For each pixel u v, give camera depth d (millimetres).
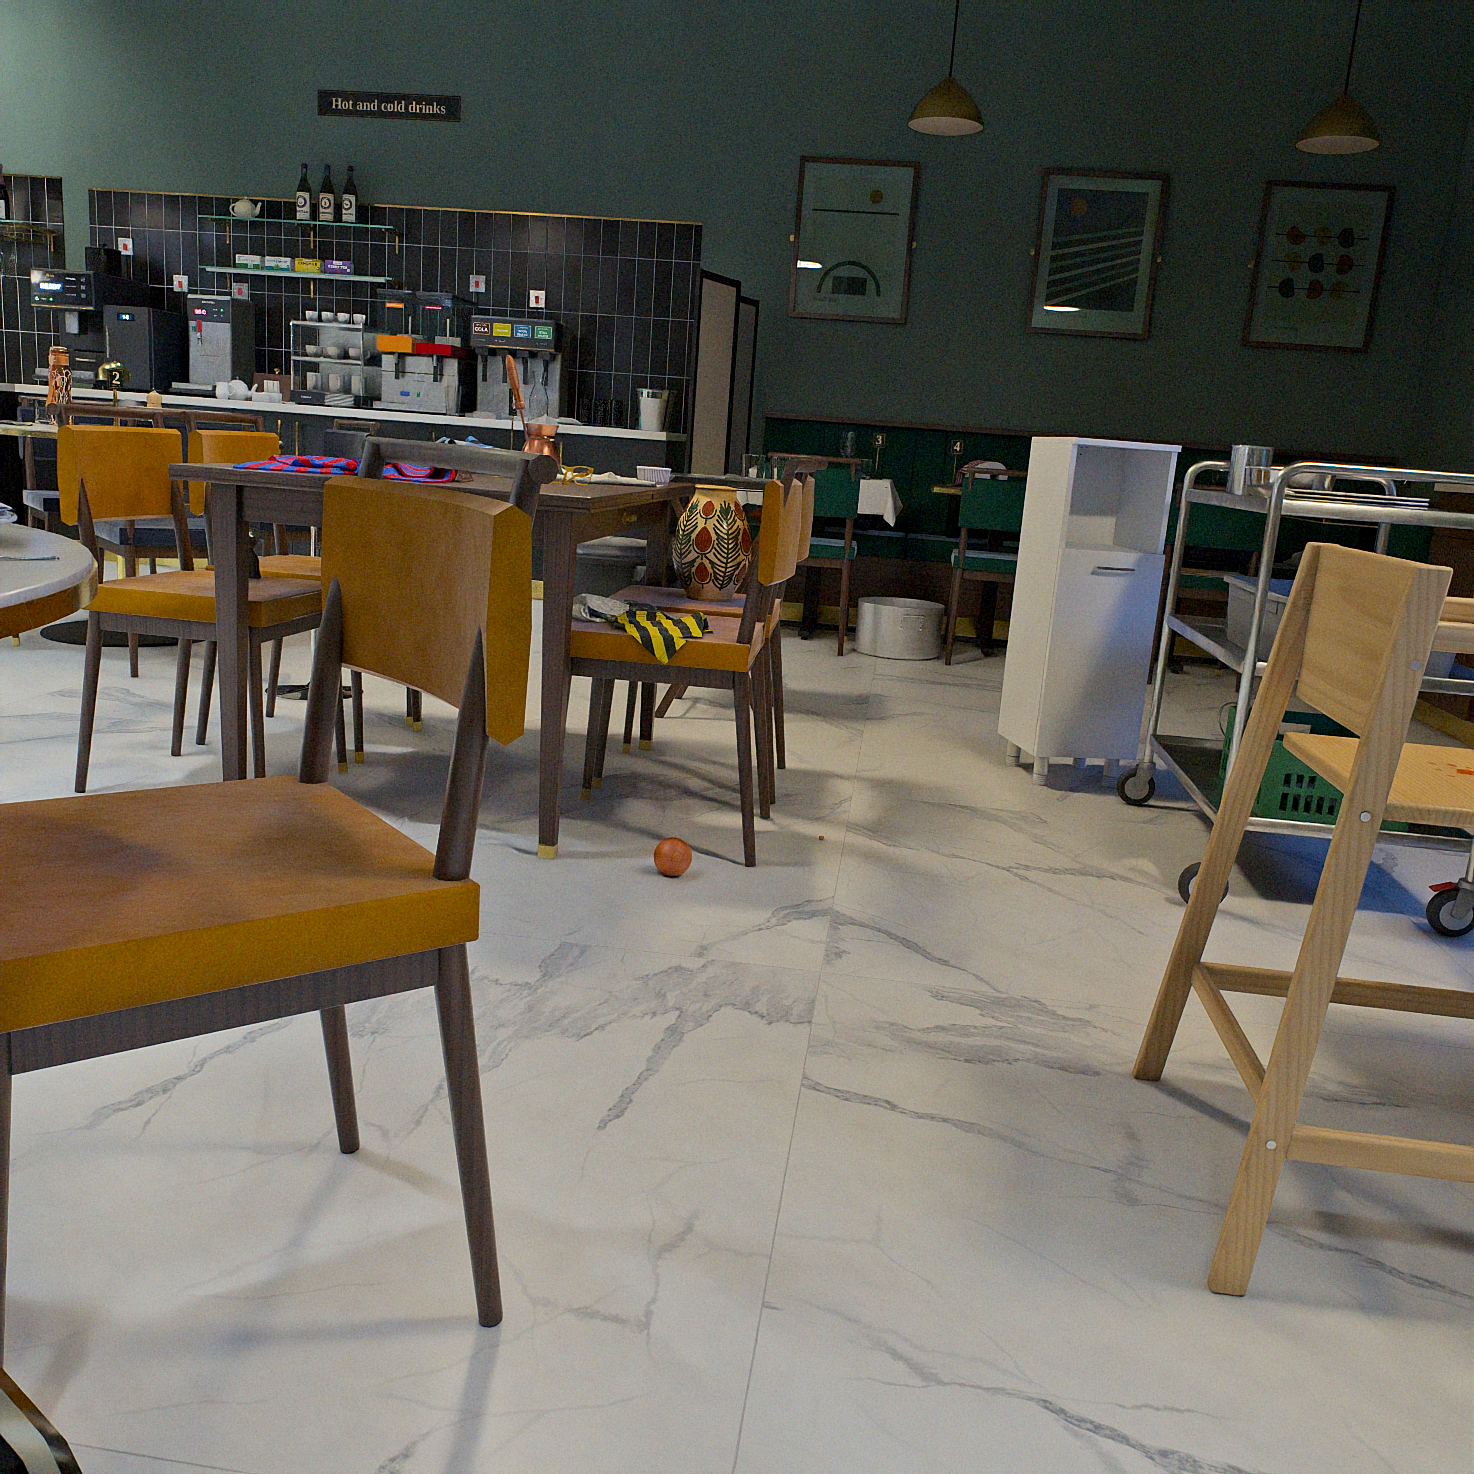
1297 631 1669
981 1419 1197
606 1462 1114
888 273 6748
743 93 6664
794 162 6704
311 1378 1186
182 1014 1015
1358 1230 1549
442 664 1242
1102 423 6786
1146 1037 1874
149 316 6762
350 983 1100
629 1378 1216
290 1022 1873
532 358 6732
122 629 2779
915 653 5630
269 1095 1669
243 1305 1275
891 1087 1814
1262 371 6635
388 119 6913
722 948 2267
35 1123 1565
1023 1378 1255
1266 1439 1199
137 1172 1482
